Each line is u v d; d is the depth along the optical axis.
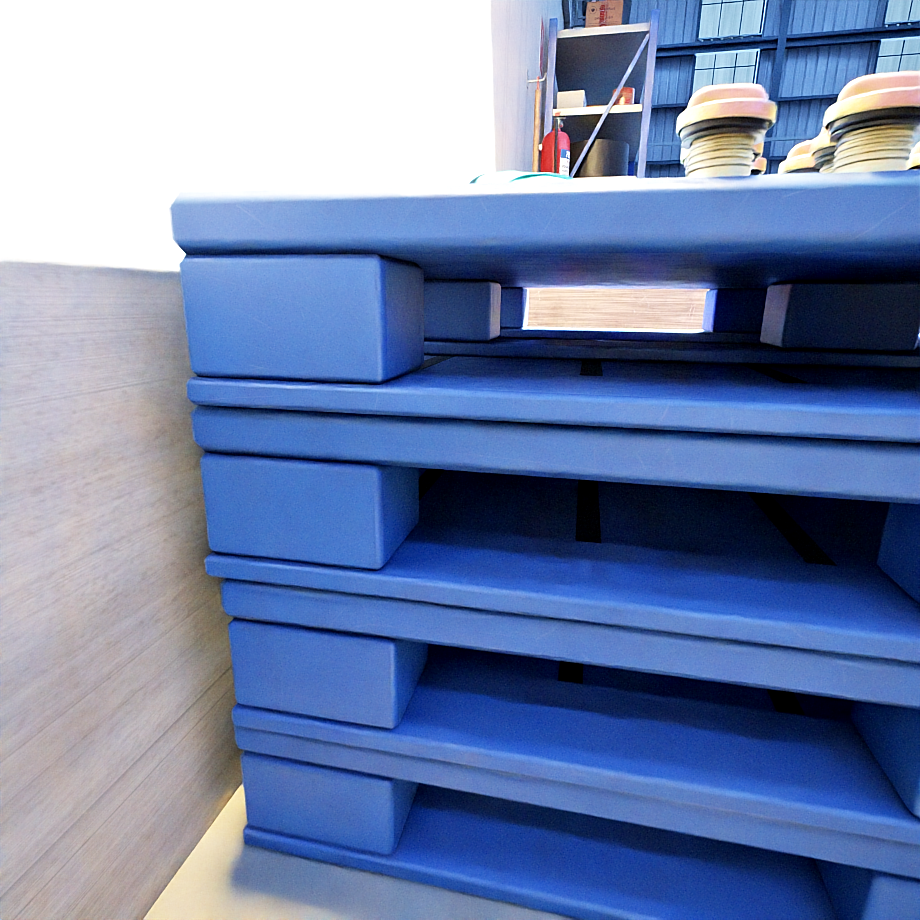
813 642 0.383
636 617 0.405
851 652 0.381
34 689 0.382
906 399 0.364
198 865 0.548
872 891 0.440
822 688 0.395
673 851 0.545
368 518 0.433
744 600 0.412
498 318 0.883
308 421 0.422
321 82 0.707
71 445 0.396
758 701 0.560
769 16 15.574
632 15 16.214
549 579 0.439
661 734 0.487
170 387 0.486
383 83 0.902
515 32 2.110
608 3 3.037
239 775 0.634
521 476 0.766
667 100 16.569
